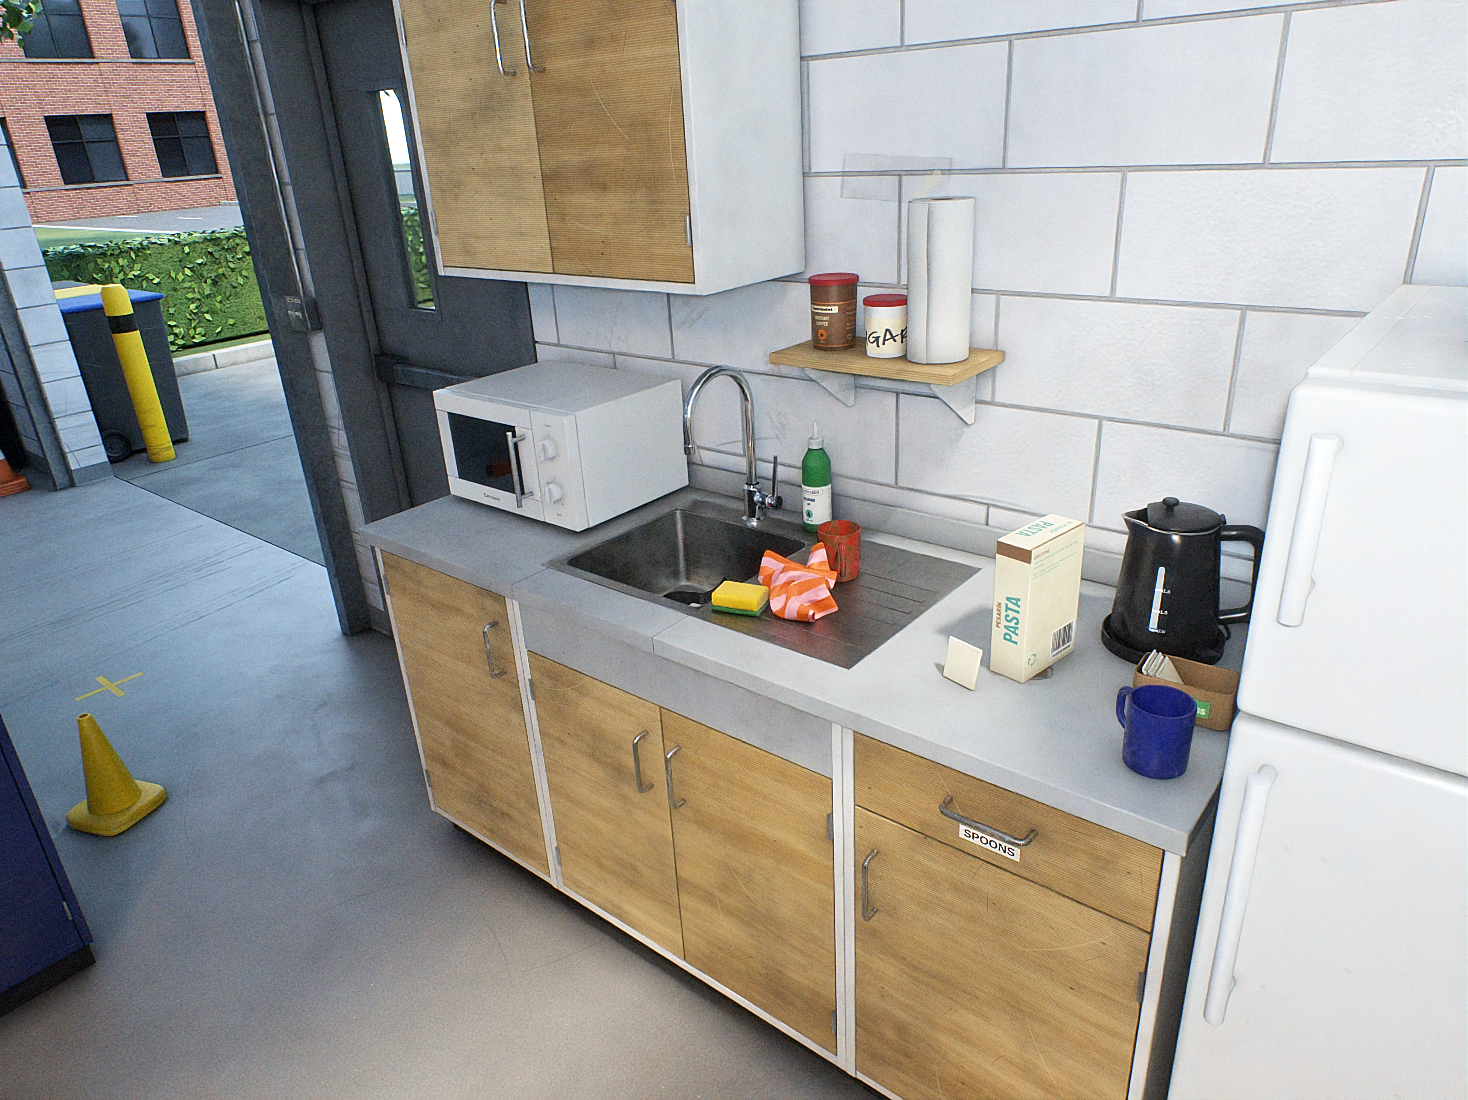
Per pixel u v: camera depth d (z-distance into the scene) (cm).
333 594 372.2
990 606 173.3
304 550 457.2
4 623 402.6
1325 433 88.7
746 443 209.9
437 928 233.5
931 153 173.3
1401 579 92.5
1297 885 109.4
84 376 587.0
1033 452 180.3
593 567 208.3
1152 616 149.8
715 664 161.8
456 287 299.6
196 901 246.5
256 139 310.8
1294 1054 116.9
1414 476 89.0
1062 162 159.8
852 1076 190.0
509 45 185.7
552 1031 204.9
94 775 272.6
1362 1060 111.6
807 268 198.0
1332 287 141.9
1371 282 138.7
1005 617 148.1
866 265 189.2
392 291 322.2
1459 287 129.6
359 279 326.7
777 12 175.0
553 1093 191.7
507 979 218.2
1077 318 166.8
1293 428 94.0
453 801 250.0
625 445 217.3
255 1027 210.1
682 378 230.5
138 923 240.6
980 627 166.5
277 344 332.8
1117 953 133.1
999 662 151.6
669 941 206.5
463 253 215.9
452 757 241.8
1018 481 184.2
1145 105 149.3
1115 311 162.5
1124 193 156.1
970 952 150.9
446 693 232.3
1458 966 101.3
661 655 170.2
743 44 170.2
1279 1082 119.5
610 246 186.8
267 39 290.5
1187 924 136.1
